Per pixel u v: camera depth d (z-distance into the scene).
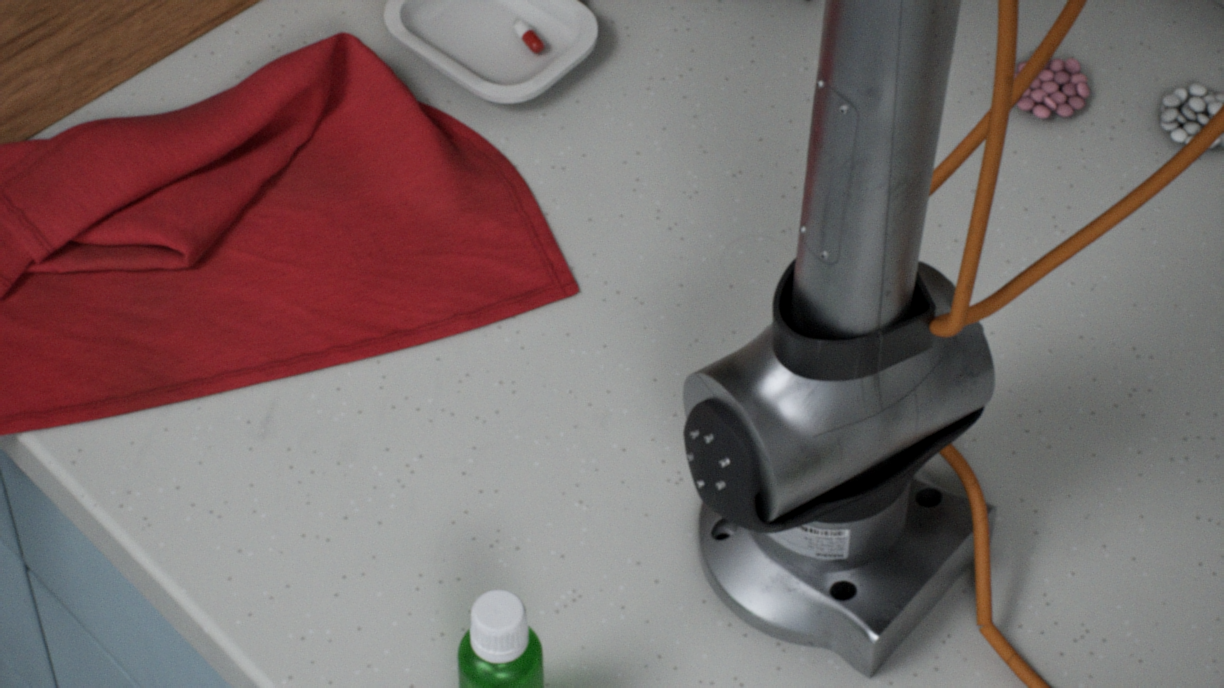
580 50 1.431
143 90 1.437
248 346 1.338
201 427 1.312
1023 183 1.400
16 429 1.309
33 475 1.326
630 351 1.338
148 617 1.385
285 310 1.351
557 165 1.407
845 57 1.014
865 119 1.031
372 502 1.287
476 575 1.264
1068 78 1.433
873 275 1.098
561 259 1.369
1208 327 1.346
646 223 1.385
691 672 1.234
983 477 1.295
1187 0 1.474
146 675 1.444
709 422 1.165
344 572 1.265
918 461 1.202
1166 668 1.235
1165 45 1.455
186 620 1.263
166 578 1.264
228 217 1.374
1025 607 1.254
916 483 1.263
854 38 1.004
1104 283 1.362
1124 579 1.262
